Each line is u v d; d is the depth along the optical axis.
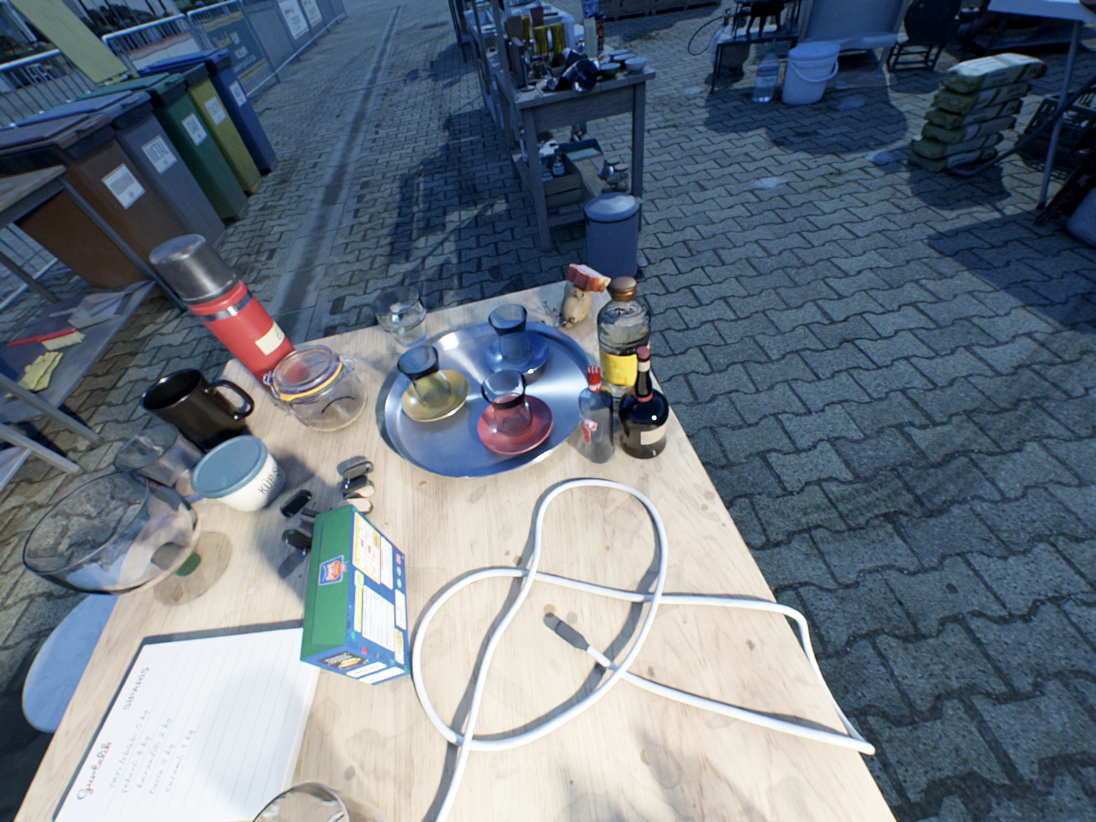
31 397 1.661
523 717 0.386
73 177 2.105
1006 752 0.872
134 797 0.377
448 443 0.604
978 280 1.795
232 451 0.568
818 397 1.514
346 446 0.632
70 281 3.093
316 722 0.406
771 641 0.398
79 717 0.438
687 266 2.152
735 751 0.351
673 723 0.369
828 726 0.354
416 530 0.525
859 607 1.074
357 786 0.370
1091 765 0.845
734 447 1.428
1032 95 2.916
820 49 3.237
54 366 1.924
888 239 2.069
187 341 2.338
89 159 2.166
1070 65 1.841
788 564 1.164
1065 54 3.324
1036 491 1.201
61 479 1.768
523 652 0.421
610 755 0.361
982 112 2.229
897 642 1.016
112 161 2.308
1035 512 1.165
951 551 1.130
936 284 1.814
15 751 1.126
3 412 1.757
